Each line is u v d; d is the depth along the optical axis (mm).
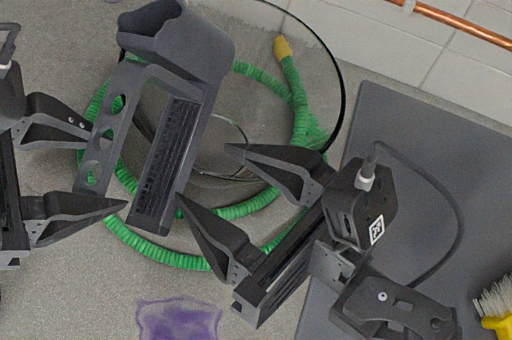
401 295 629
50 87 1127
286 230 1065
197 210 687
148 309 1036
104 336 1023
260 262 658
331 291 1051
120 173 1074
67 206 648
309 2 1106
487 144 1134
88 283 1043
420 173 544
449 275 1067
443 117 1143
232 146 716
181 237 1067
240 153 717
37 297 1034
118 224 1051
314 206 677
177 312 1036
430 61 1117
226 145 720
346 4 1084
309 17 1131
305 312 1041
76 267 1049
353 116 1134
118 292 1041
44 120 676
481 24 1021
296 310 1045
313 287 1052
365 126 1130
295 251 688
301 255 641
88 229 1065
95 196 672
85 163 696
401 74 1162
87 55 1146
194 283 1049
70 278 1044
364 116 1135
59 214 641
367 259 652
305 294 1052
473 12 1009
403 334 673
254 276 655
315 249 651
